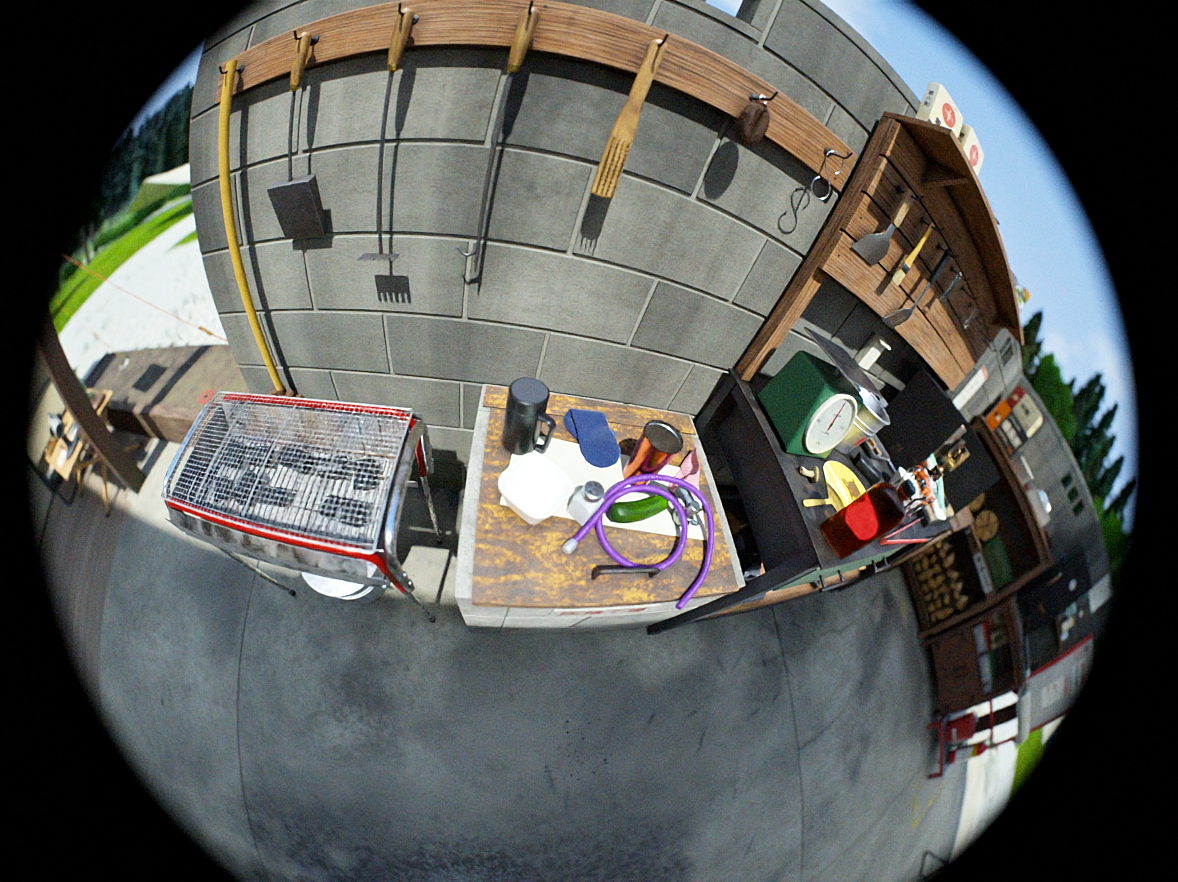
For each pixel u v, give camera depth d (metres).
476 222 0.511
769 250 0.573
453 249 0.548
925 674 1.102
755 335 0.766
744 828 0.567
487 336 0.726
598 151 0.422
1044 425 0.638
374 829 0.373
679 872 0.432
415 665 0.813
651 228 0.549
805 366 0.609
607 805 0.639
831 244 0.488
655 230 0.552
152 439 0.732
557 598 0.537
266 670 0.577
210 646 0.496
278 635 0.674
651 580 0.604
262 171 0.276
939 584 1.303
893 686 1.044
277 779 0.333
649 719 0.879
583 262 0.604
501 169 0.434
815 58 0.187
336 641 0.760
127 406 0.539
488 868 0.389
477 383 0.843
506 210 0.501
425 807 0.502
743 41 0.206
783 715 0.932
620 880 0.410
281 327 0.583
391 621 0.875
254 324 0.501
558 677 0.921
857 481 0.705
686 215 0.524
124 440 0.586
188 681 0.347
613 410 0.884
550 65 0.281
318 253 0.475
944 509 0.742
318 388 0.764
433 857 0.368
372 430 0.588
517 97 0.326
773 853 0.444
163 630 0.380
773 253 0.578
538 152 0.420
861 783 0.634
